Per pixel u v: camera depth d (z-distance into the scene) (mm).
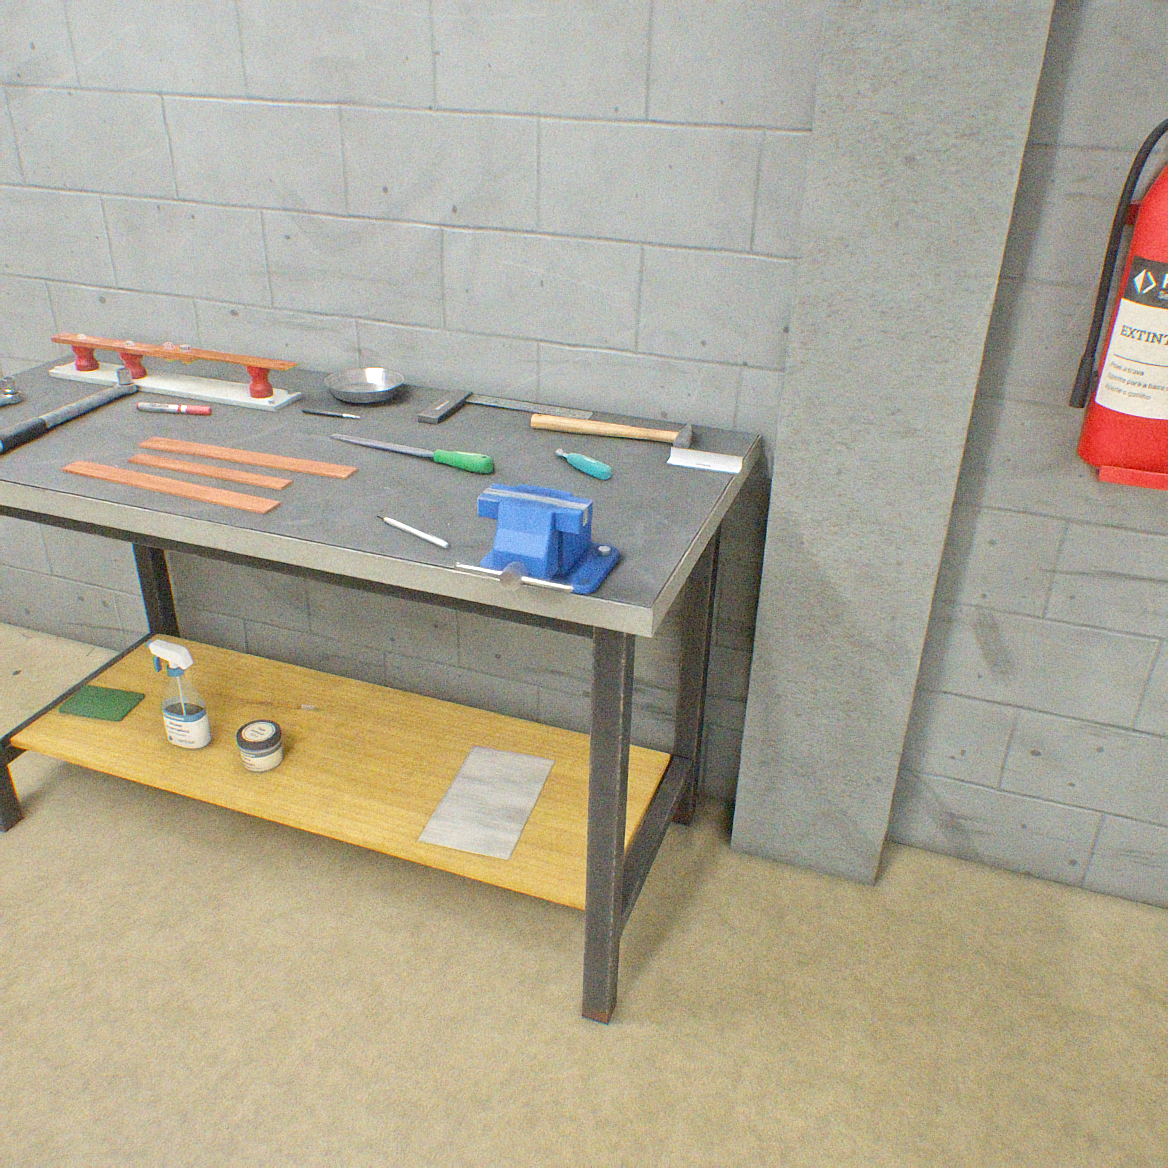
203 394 2050
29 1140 1648
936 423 1710
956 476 1737
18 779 2402
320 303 2177
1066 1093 1760
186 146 2122
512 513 1358
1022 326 1741
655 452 1869
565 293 1986
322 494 1679
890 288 1642
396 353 2169
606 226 1903
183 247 2231
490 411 2037
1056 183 1634
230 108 2052
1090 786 2068
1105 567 1869
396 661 2547
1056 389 1766
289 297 2196
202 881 2138
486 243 1996
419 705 2350
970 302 1612
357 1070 1769
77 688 2409
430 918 2066
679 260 1886
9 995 1885
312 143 2026
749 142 1759
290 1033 1829
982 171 1528
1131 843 2092
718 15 1690
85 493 1662
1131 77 1542
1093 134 1589
